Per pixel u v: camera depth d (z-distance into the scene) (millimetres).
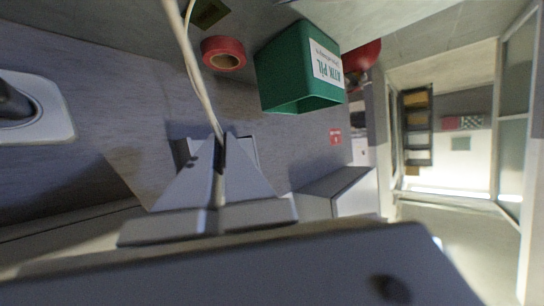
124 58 187
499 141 1553
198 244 55
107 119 176
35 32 144
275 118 380
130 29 153
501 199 1545
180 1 129
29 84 116
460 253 1738
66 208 155
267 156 358
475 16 1145
